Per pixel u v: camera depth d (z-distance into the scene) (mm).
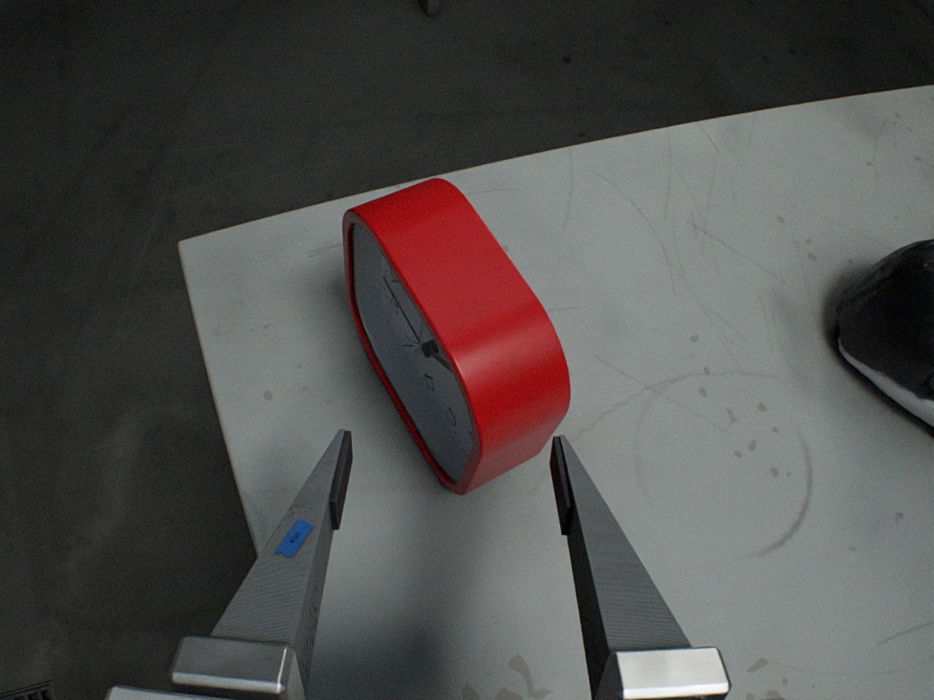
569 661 276
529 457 278
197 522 1004
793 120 457
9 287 1143
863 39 1875
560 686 270
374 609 277
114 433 1049
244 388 315
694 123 438
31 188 1249
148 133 1345
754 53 1730
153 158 1316
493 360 217
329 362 327
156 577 956
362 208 243
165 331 1144
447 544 293
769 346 362
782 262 392
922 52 1913
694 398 341
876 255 406
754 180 421
